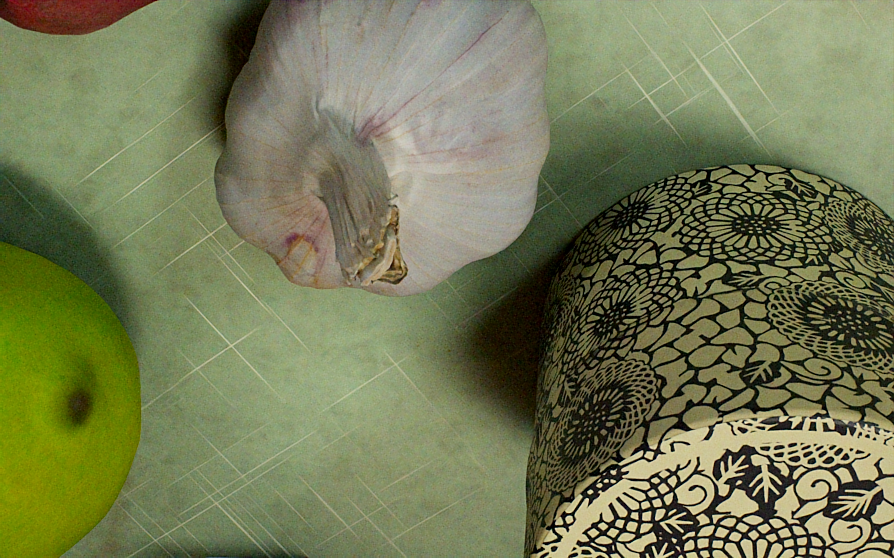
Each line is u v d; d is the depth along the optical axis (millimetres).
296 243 250
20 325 258
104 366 271
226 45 278
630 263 264
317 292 303
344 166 225
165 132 288
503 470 321
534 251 295
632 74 276
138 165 292
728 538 224
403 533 331
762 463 217
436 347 307
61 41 280
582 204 289
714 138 281
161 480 329
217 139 288
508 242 255
